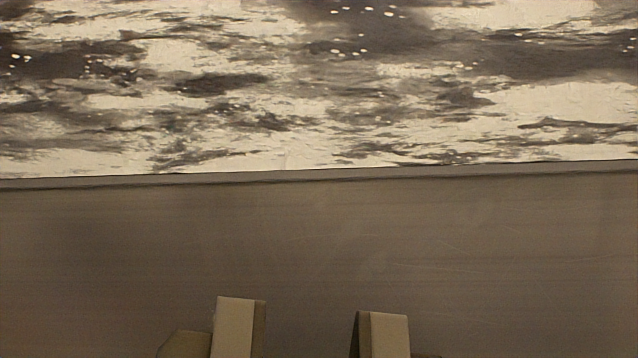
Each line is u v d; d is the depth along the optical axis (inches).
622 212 21.08
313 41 18.17
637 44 17.39
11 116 21.72
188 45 18.58
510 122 20.16
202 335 8.15
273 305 22.49
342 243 22.41
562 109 19.50
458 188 22.04
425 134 20.90
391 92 19.55
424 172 22.17
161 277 23.28
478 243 21.68
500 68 18.46
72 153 23.09
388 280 21.99
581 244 21.15
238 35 18.19
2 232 24.55
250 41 18.34
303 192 22.88
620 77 18.38
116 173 23.88
